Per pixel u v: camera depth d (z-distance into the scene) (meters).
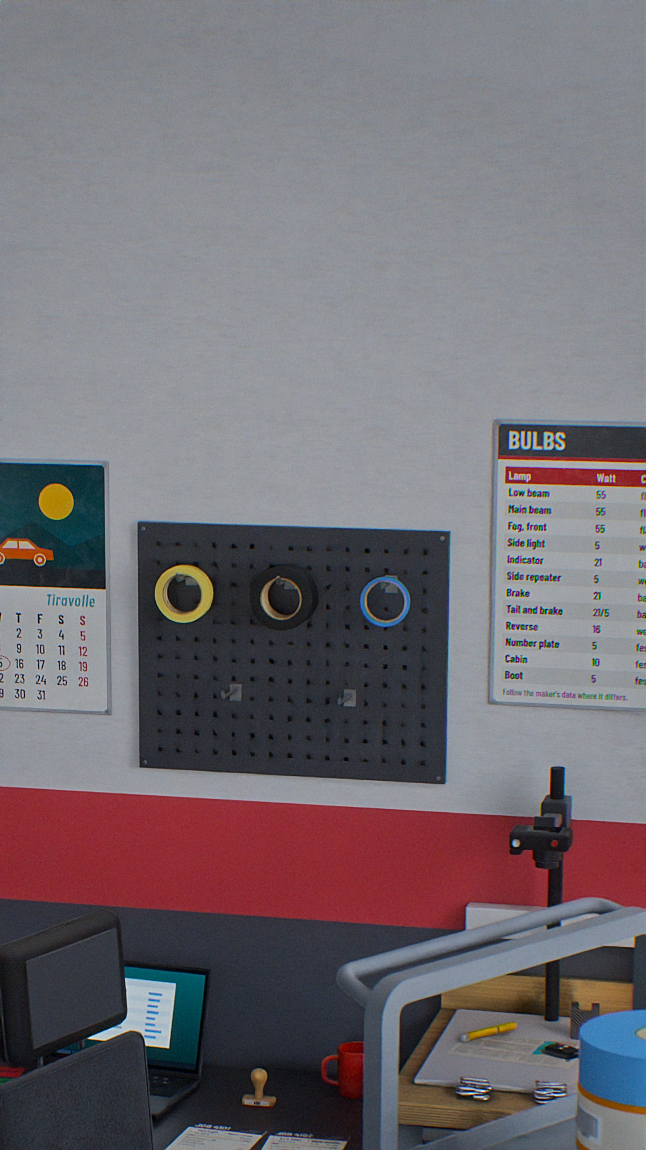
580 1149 3.649
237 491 5.964
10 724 6.215
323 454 5.898
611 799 5.898
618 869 5.927
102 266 5.934
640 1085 3.554
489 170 5.681
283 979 6.178
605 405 5.723
